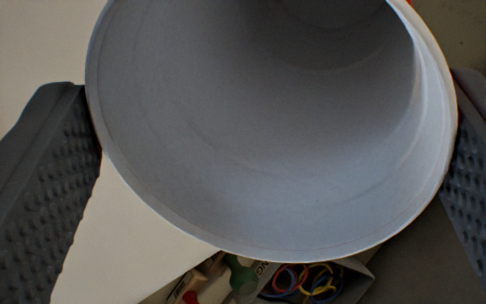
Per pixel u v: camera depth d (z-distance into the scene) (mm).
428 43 102
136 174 144
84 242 406
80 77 345
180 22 155
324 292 825
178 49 158
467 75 126
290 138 174
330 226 145
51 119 117
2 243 88
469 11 676
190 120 161
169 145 152
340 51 207
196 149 159
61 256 114
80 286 424
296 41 213
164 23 145
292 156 168
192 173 154
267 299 768
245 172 162
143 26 133
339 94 186
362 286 807
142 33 135
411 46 149
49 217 109
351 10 214
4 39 316
